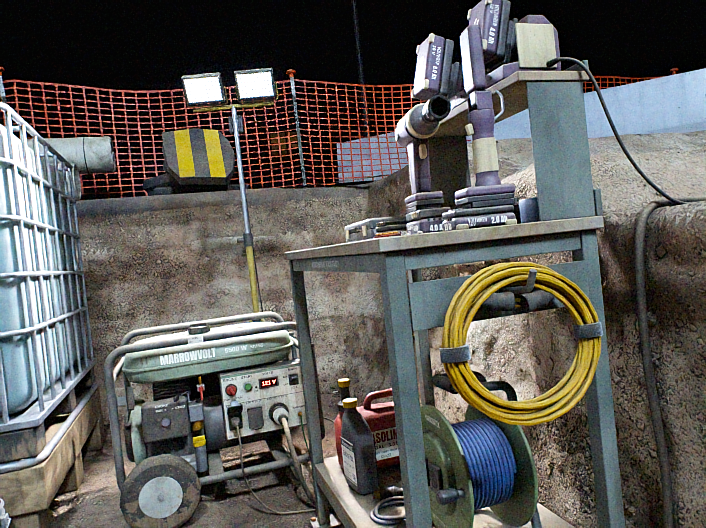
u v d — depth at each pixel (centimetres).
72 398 223.5
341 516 140.1
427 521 90.6
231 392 186.6
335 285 363.0
